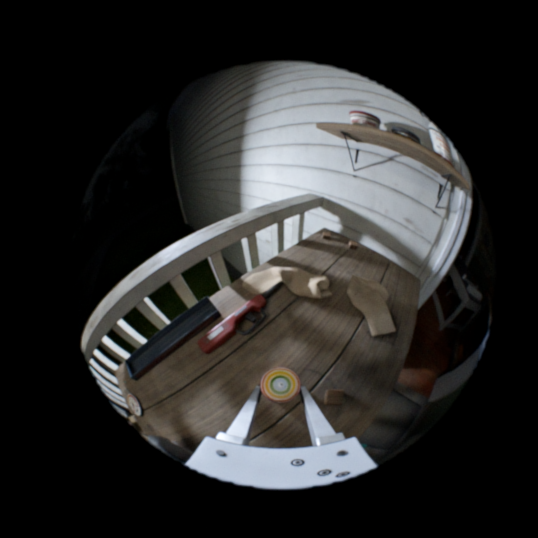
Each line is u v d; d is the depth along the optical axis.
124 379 0.119
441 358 0.633
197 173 1.239
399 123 0.134
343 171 0.403
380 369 0.201
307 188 0.549
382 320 0.276
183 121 0.822
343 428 0.130
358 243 0.503
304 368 0.222
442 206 0.206
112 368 0.131
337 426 0.135
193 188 1.548
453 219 0.190
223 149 0.741
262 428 0.140
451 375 0.293
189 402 0.154
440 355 0.664
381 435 0.343
